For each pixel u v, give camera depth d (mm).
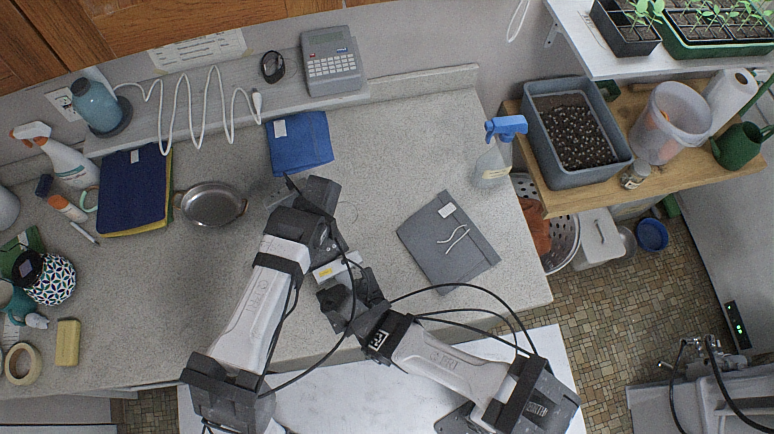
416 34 972
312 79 826
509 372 473
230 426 494
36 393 834
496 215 1004
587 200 1140
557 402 470
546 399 479
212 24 479
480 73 1147
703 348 1670
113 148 834
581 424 825
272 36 889
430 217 998
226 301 928
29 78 461
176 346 887
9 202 987
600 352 1686
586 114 1165
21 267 823
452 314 912
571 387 858
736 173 1182
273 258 540
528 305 917
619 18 842
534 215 1689
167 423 1589
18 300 850
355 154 1076
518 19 980
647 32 798
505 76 1178
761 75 1063
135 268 960
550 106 1176
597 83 1277
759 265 1459
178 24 465
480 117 1119
